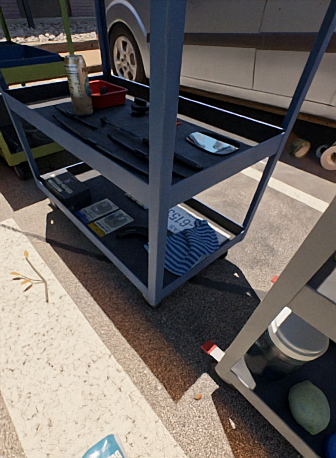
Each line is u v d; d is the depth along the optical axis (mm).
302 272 275
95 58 3618
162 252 546
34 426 614
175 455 578
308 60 520
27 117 764
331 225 227
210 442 595
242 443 595
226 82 1752
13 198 1296
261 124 654
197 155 623
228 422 624
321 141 1852
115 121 785
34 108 866
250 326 399
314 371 588
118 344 760
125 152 631
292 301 310
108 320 816
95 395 663
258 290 905
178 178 544
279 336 454
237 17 1482
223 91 1819
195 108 787
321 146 1629
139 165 584
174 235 898
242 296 887
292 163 1601
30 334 780
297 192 1364
